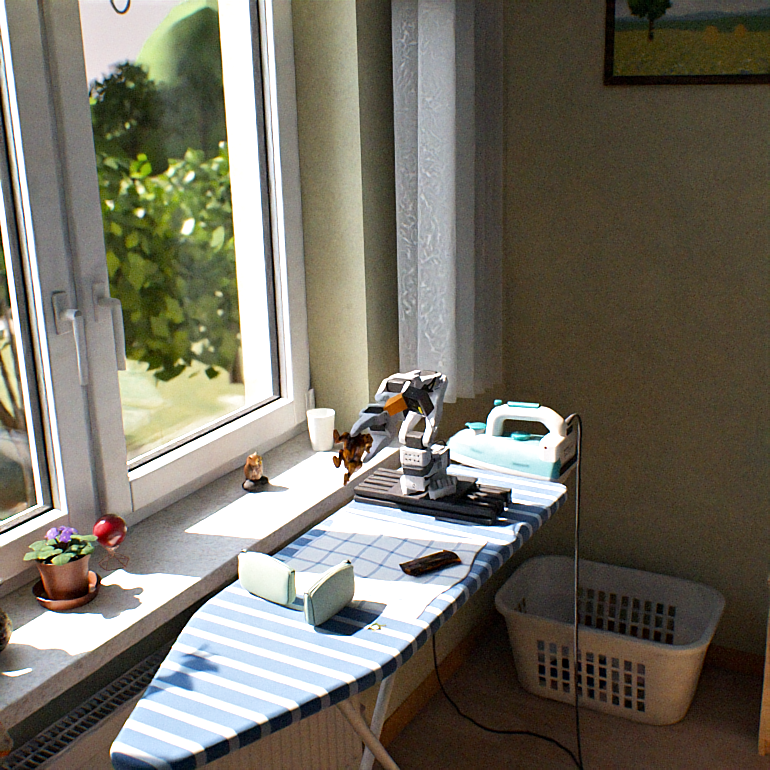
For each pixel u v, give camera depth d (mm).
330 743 2361
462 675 3097
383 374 2561
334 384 2554
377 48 2355
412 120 2530
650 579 3076
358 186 2375
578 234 2982
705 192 2780
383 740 2777
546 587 3207
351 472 1785
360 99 2321
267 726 1432
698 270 2843
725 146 2725
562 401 3143
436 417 1985
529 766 2698
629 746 2764
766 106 2651
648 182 2846
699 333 2887
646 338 2965
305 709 1468
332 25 2300
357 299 2456
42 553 1776
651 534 3116
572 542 3254
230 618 1686
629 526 3144
